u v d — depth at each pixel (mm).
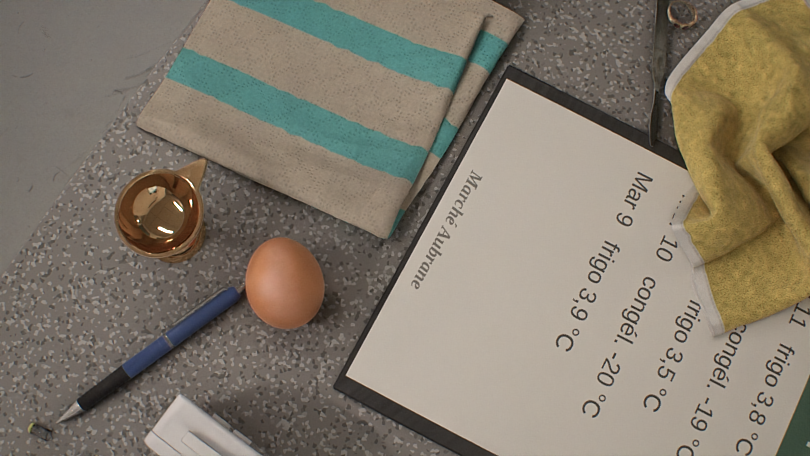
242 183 610
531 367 583
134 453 568
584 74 633
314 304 560
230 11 635
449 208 605
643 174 614
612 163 615
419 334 586
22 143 1577
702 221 572
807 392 582
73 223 601
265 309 554
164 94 619
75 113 1592
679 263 600
